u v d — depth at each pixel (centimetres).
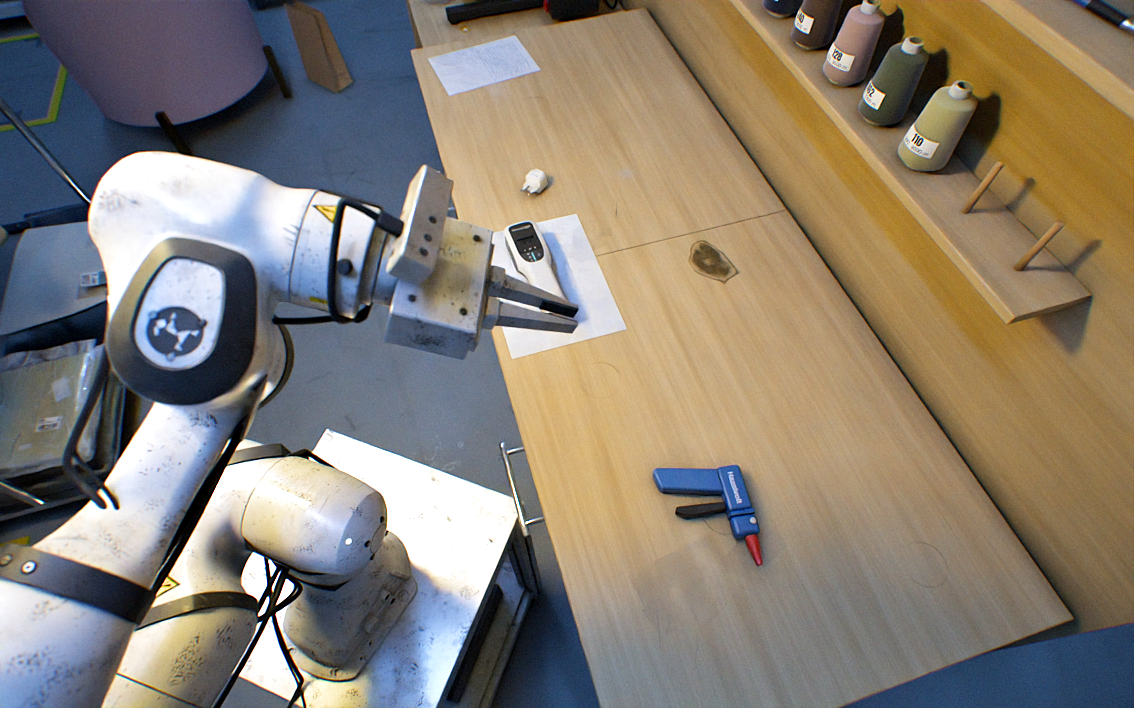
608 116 139.1
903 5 83.8
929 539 86.9
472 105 141.9
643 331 106.9
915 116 86.2
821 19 90.5
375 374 196.0
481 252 49.4
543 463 93.9
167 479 47.8
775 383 100.9
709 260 115.5
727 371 102.3
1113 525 73.6
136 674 52.7
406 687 87.7
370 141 258.1
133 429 186.6
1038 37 52.8
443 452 181.1
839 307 109.1
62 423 166.2
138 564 43.8
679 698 76.7
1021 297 68.8
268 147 256.9
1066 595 82.6
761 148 127.8
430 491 103.4
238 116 268.4
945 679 147.5
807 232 119.5
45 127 266.0
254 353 41.5
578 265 115.1
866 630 80.6
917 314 96.3
